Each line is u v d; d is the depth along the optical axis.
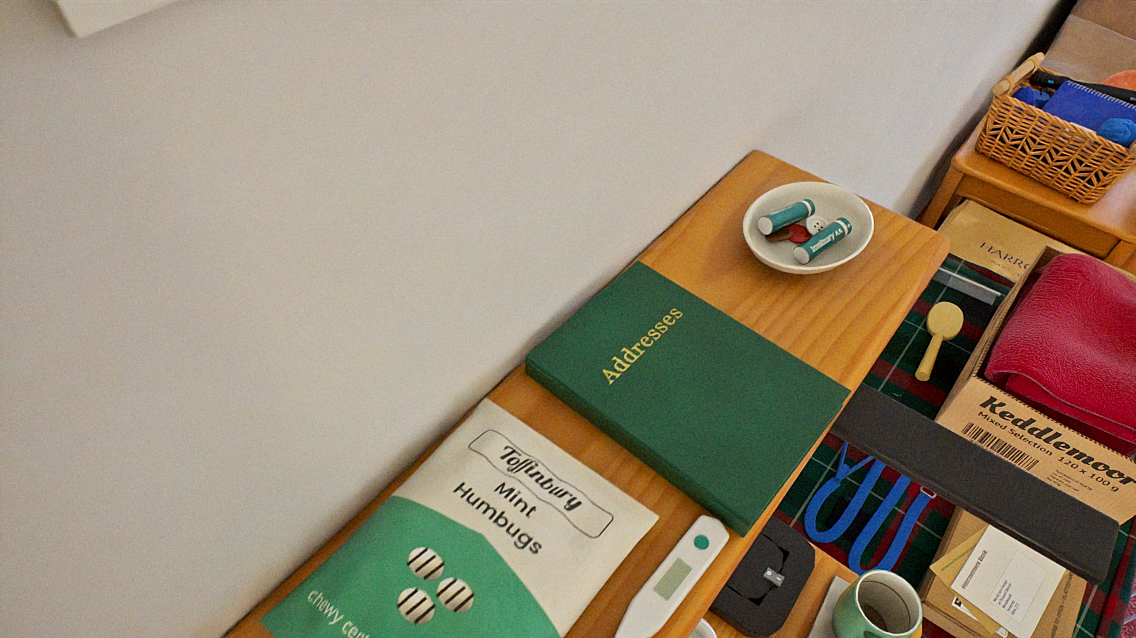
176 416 0.258
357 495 0.389
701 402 0.423
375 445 0.377
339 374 0.321
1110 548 0.531
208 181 0.220
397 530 0.358
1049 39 2.965
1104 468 1.048
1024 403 1.075
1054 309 1.150
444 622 0.328
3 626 0.245
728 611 0.850
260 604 0.362
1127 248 1.689
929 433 0.590
